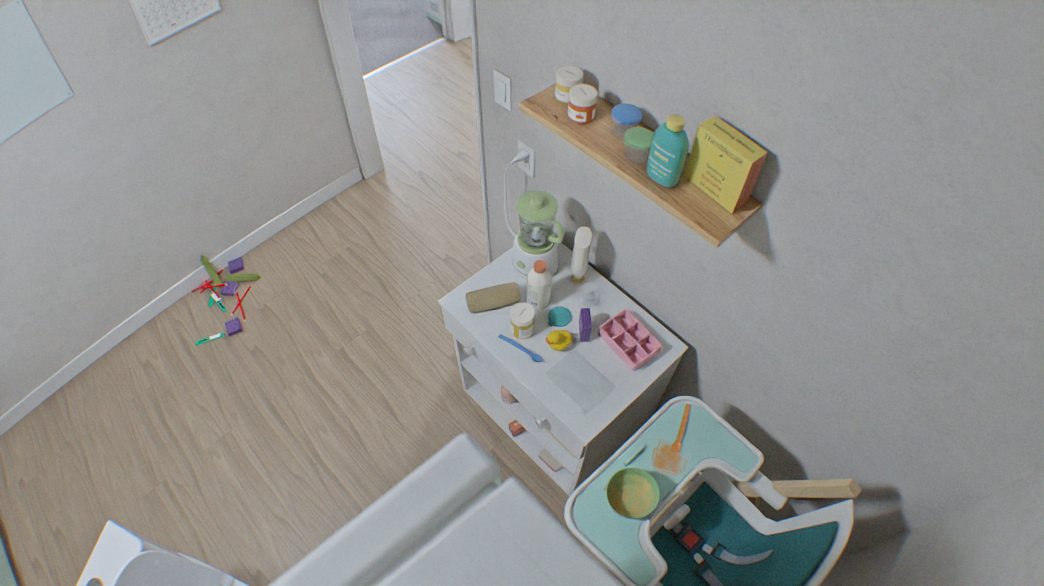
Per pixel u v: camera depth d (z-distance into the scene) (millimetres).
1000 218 731
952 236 820
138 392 2302
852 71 802
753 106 1000
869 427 1234
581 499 1333
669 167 1095
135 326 2462
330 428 2241
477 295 1613
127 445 2164
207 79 2009
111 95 1750
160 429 2212
